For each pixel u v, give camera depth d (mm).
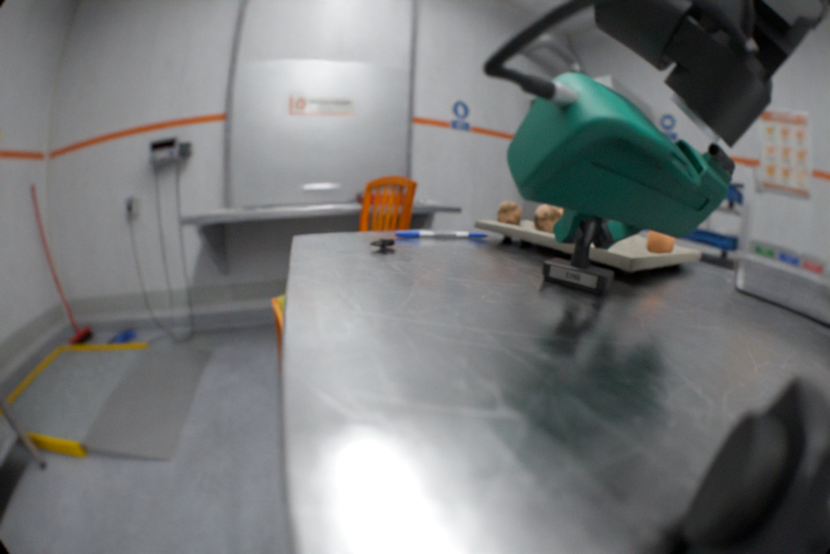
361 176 1911
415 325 154
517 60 2142
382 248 359
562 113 113
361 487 59
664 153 102
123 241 1326
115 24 746
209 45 1214
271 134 1587
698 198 146
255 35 1329
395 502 56
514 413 87
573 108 108
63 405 582
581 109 104
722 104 73
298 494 54
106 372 939
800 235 736
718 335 123
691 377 90
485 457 70
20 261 634
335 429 79
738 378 79
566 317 165
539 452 70
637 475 53
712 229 1454
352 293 199
